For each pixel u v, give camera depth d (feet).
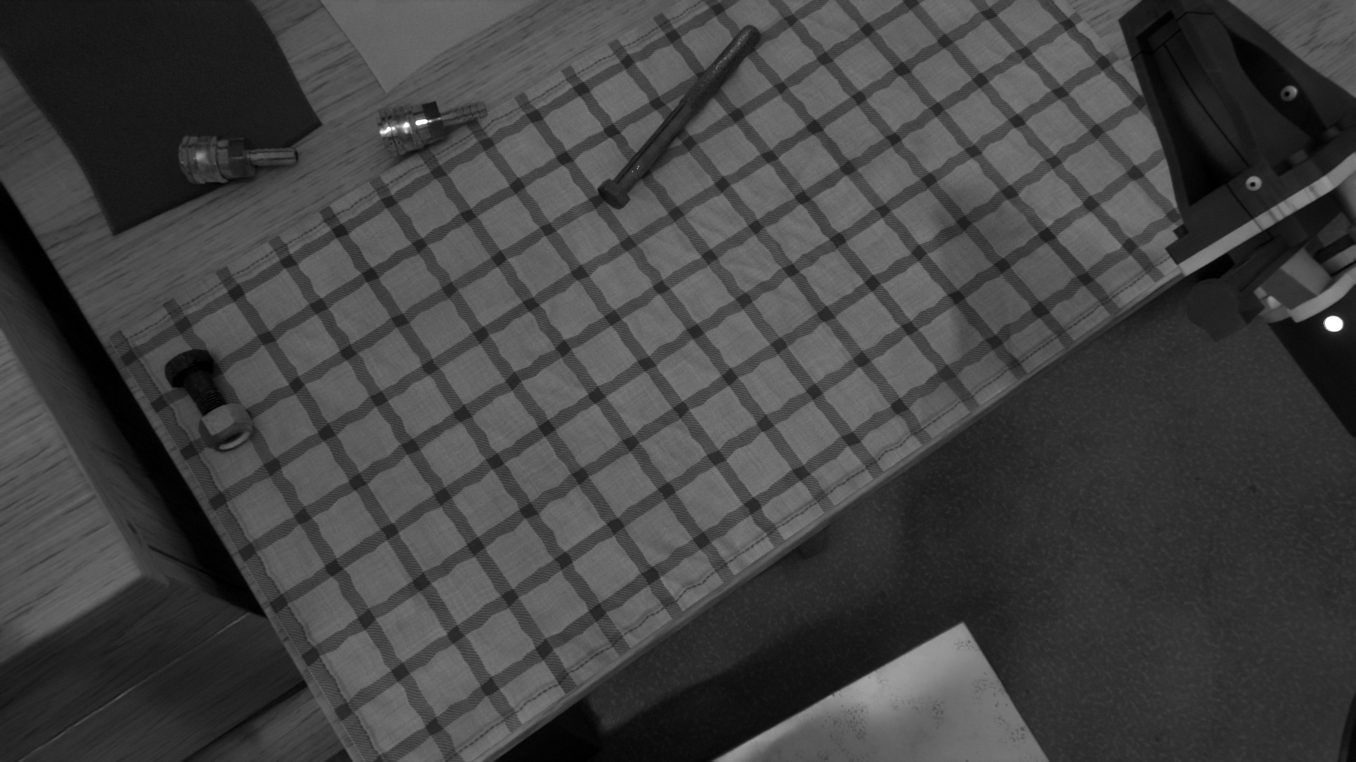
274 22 2.390
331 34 2.381
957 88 2.334
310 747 4.024
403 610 2.025
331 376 2.155
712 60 2.356
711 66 2.307
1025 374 2.152
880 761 2.821
